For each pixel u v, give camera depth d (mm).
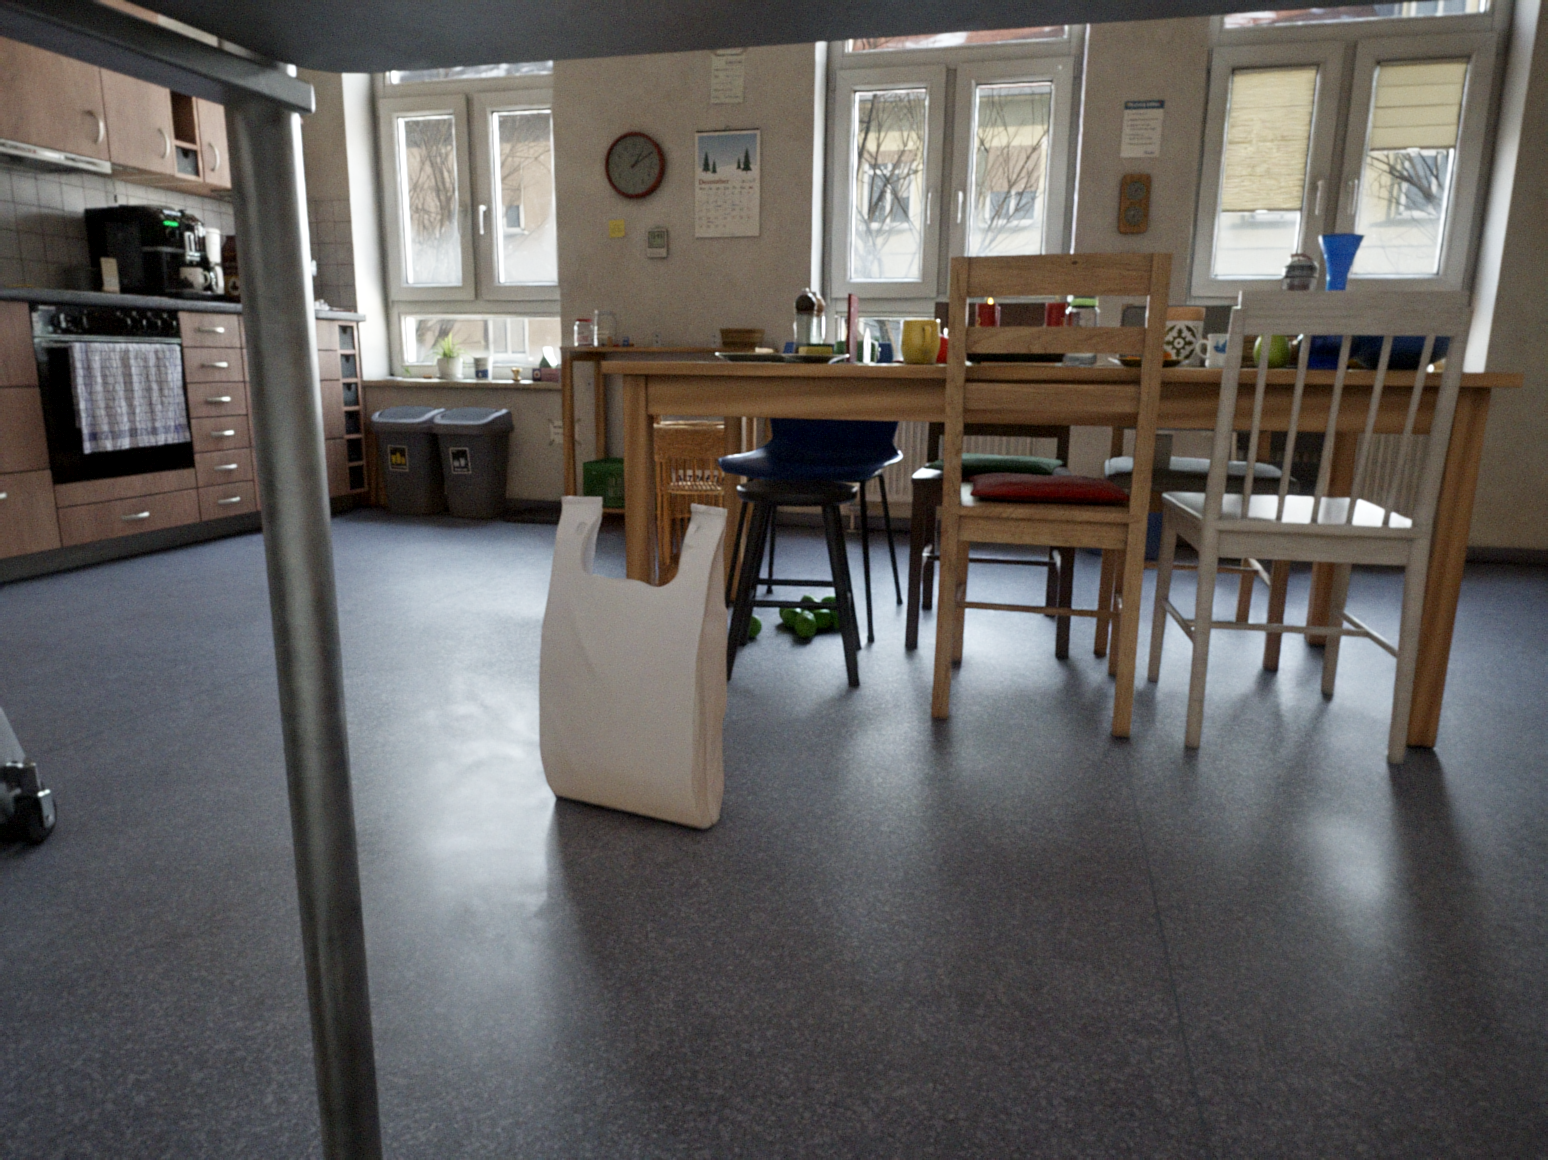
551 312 5040
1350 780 1857
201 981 1221
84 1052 1094
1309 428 1958
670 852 1557
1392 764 1934
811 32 310
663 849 1567
